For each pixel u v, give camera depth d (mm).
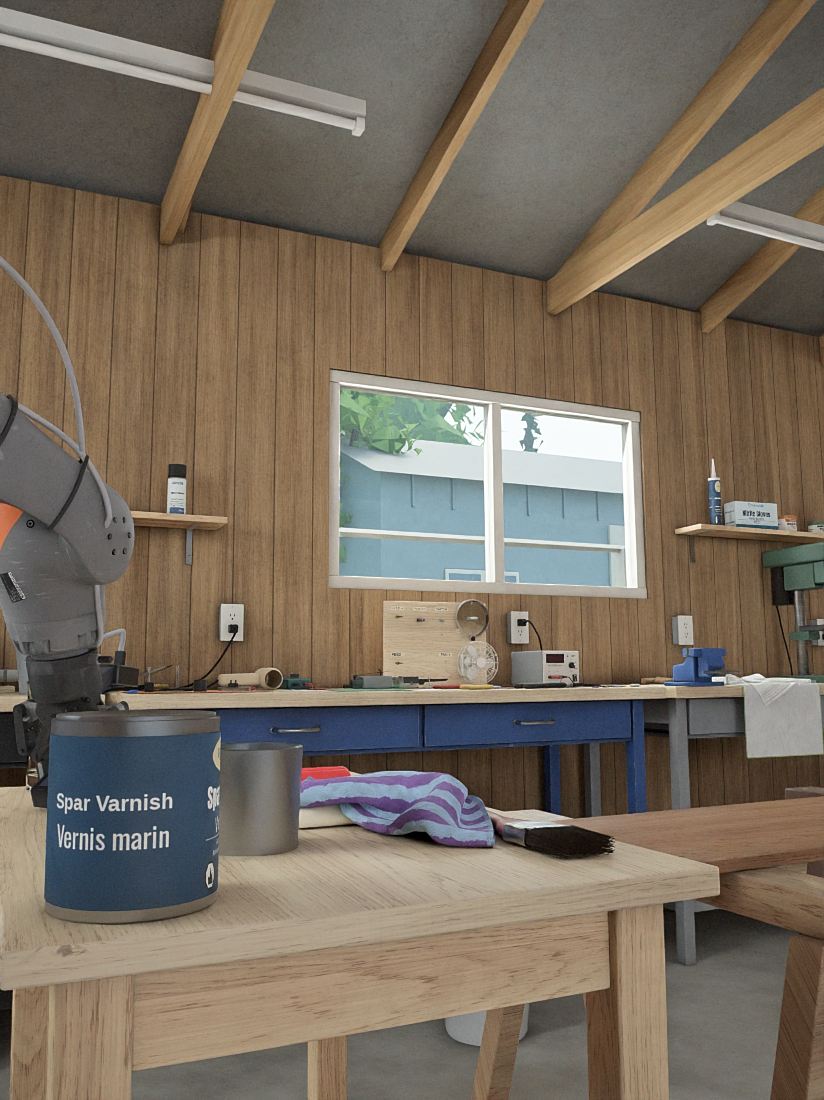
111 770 552
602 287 3927
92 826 548
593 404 3819
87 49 2281
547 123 3088
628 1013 680
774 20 2746
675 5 2739
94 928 533
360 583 3301
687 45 2873
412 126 3028
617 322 3926
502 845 790
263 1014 581
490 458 3615
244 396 3196
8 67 2636
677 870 682
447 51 2787
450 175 3244
